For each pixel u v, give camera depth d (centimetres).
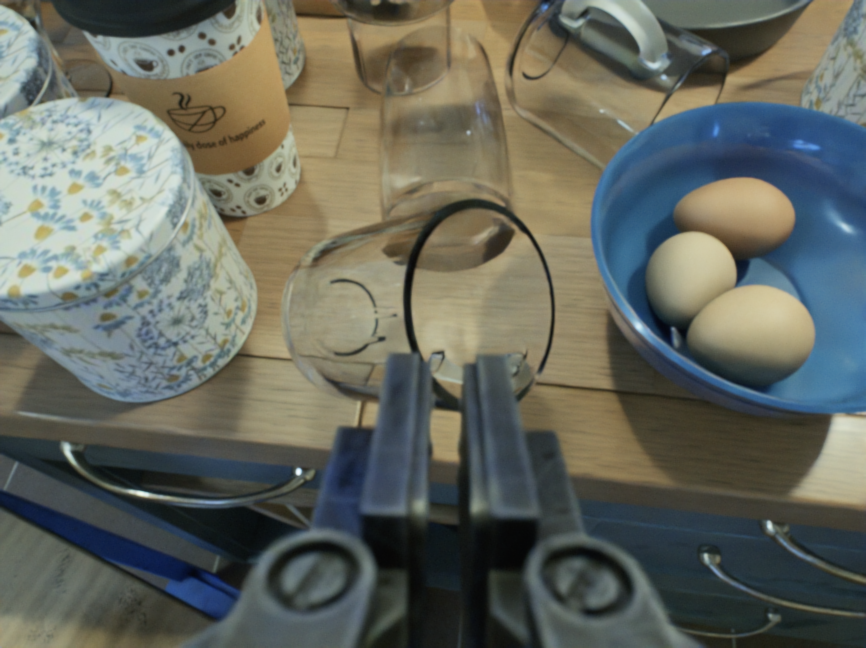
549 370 31.8
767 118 31.3
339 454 9.0
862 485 28.5
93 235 24.0
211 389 32.0
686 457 29.4
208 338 30.3
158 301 26.3
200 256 27.5
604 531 50.4
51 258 23.6
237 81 29.3
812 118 30.7
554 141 39.2
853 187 31.2
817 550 46.9
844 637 88.3
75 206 24.8
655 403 30.7
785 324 26.1
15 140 26.6
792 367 26.6
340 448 9.2
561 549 6.8
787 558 50.4
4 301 23.3
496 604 6.7
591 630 5.8
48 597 43.6
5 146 26.5
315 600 6.1
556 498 8.3
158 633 42.2
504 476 7.4
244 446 31.5
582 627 5.9
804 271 32.5
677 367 25.1
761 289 27.3
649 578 66.9
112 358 27.7
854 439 29.5
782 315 26.2
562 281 34.3
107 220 24.4
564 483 8.6
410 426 8.3
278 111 33.1
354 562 6.7
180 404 31.7
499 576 7.1
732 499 29.1
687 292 28.6
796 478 28.7
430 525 104.8
